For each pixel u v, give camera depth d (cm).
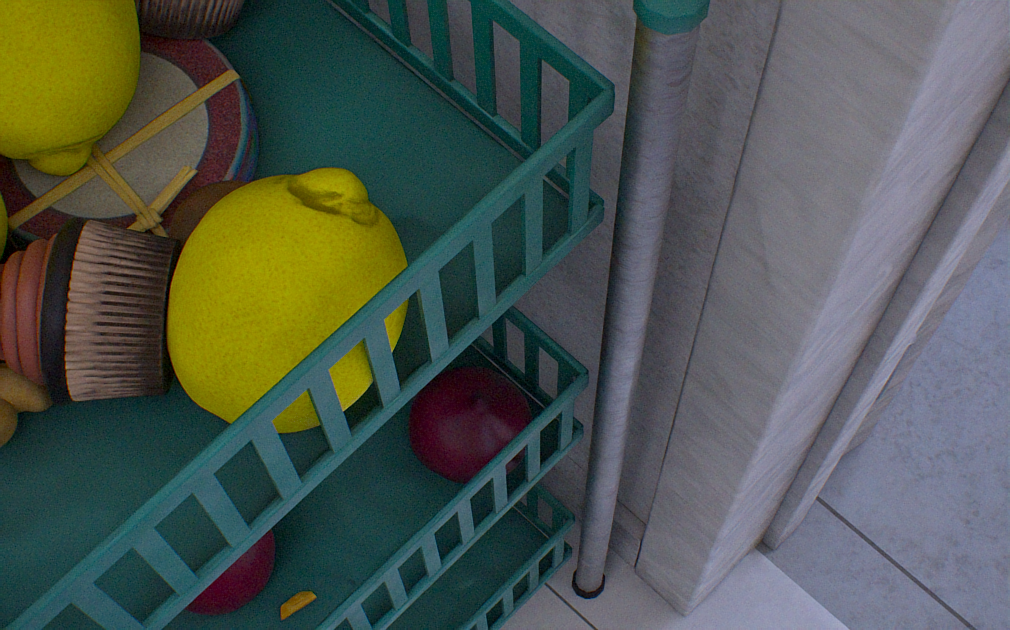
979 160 62.7
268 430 49.7
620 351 71.5
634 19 59.4
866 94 48.8
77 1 54.5
